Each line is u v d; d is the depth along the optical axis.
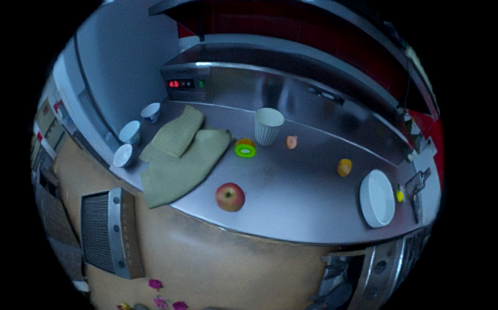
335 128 0.410
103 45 0.137
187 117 0.455
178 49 0.525
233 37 0.472
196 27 0.401
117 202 0.774
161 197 0.280
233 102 0.470
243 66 0.342
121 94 0.340
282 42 0.436
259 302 0.607
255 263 0.823
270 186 0.328
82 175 1.098
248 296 0.648
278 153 0.383
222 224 0.276
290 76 0.324
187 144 0.364
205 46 0.471
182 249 0.858
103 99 0.264
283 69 0.329
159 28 0.321
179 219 0.999
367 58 0.281
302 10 0.253
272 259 0.837
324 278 0.518
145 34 0.280
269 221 0.280
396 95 0.293
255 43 0.479
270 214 0.289
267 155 0.378
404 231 0.164
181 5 0.245
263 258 0.845
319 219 0.276
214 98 0.474
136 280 0.586
